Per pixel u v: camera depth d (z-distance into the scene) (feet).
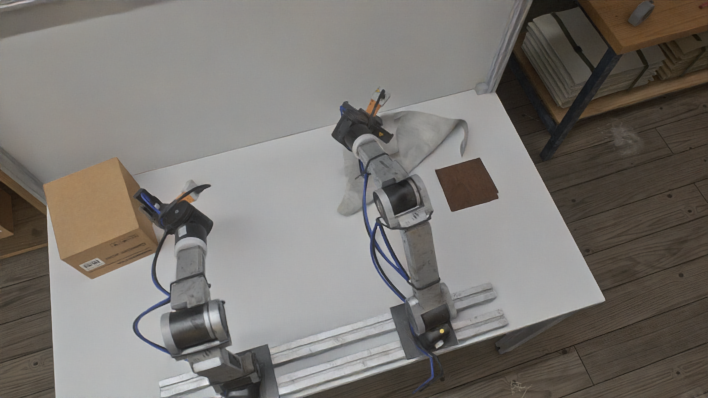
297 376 3.817
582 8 5.984
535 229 4.451
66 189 4.086
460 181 4.650
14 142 3.914
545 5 7.973
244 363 3.260
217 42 3.627
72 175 4.141
